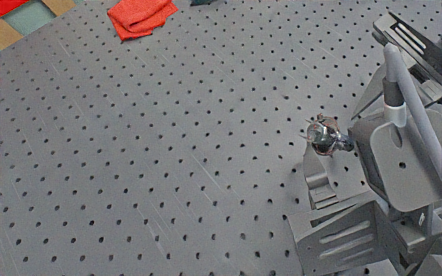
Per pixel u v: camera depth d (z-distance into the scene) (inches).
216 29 20.77
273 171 14.82
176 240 13.27
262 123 16.38
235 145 15.72
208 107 17.16
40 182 15.14
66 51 20.33
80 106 17.68
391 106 5.86
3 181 15.27
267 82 17.94
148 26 20.74
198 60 19.23
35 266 12.98
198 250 13.00
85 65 19.51
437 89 10.88
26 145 16.39
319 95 17.22
